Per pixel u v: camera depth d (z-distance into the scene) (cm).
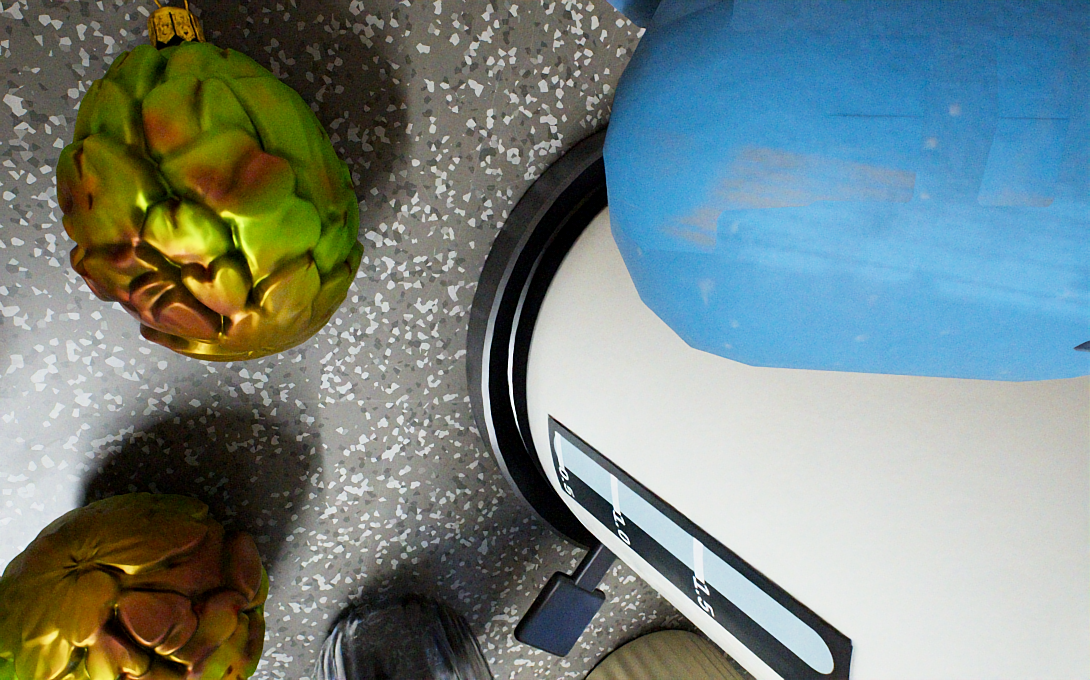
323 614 25.9
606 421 18.1
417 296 23.5
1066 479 9.5
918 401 11.4
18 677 16.1
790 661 13.4
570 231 22.1
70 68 18.2
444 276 23.7
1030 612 9.3
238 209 14.4
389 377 24.0
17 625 16.3
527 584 29.1
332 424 23.8
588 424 18.9
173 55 15.6
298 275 15.6
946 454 10.7
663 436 16.0
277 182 14.9
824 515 12.2
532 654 30.4
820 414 12.7
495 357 23.0
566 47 22.9
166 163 14.2
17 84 17.9
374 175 21.8
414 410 24.8
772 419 13.5
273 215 14.9
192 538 18.4
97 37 18.2
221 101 14.8
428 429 25.2
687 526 15.4
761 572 13.5
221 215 14.4
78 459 21.1
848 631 11.8
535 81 22.8
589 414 18.8
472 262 23.9
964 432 10.7
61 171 14.7
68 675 16.3
